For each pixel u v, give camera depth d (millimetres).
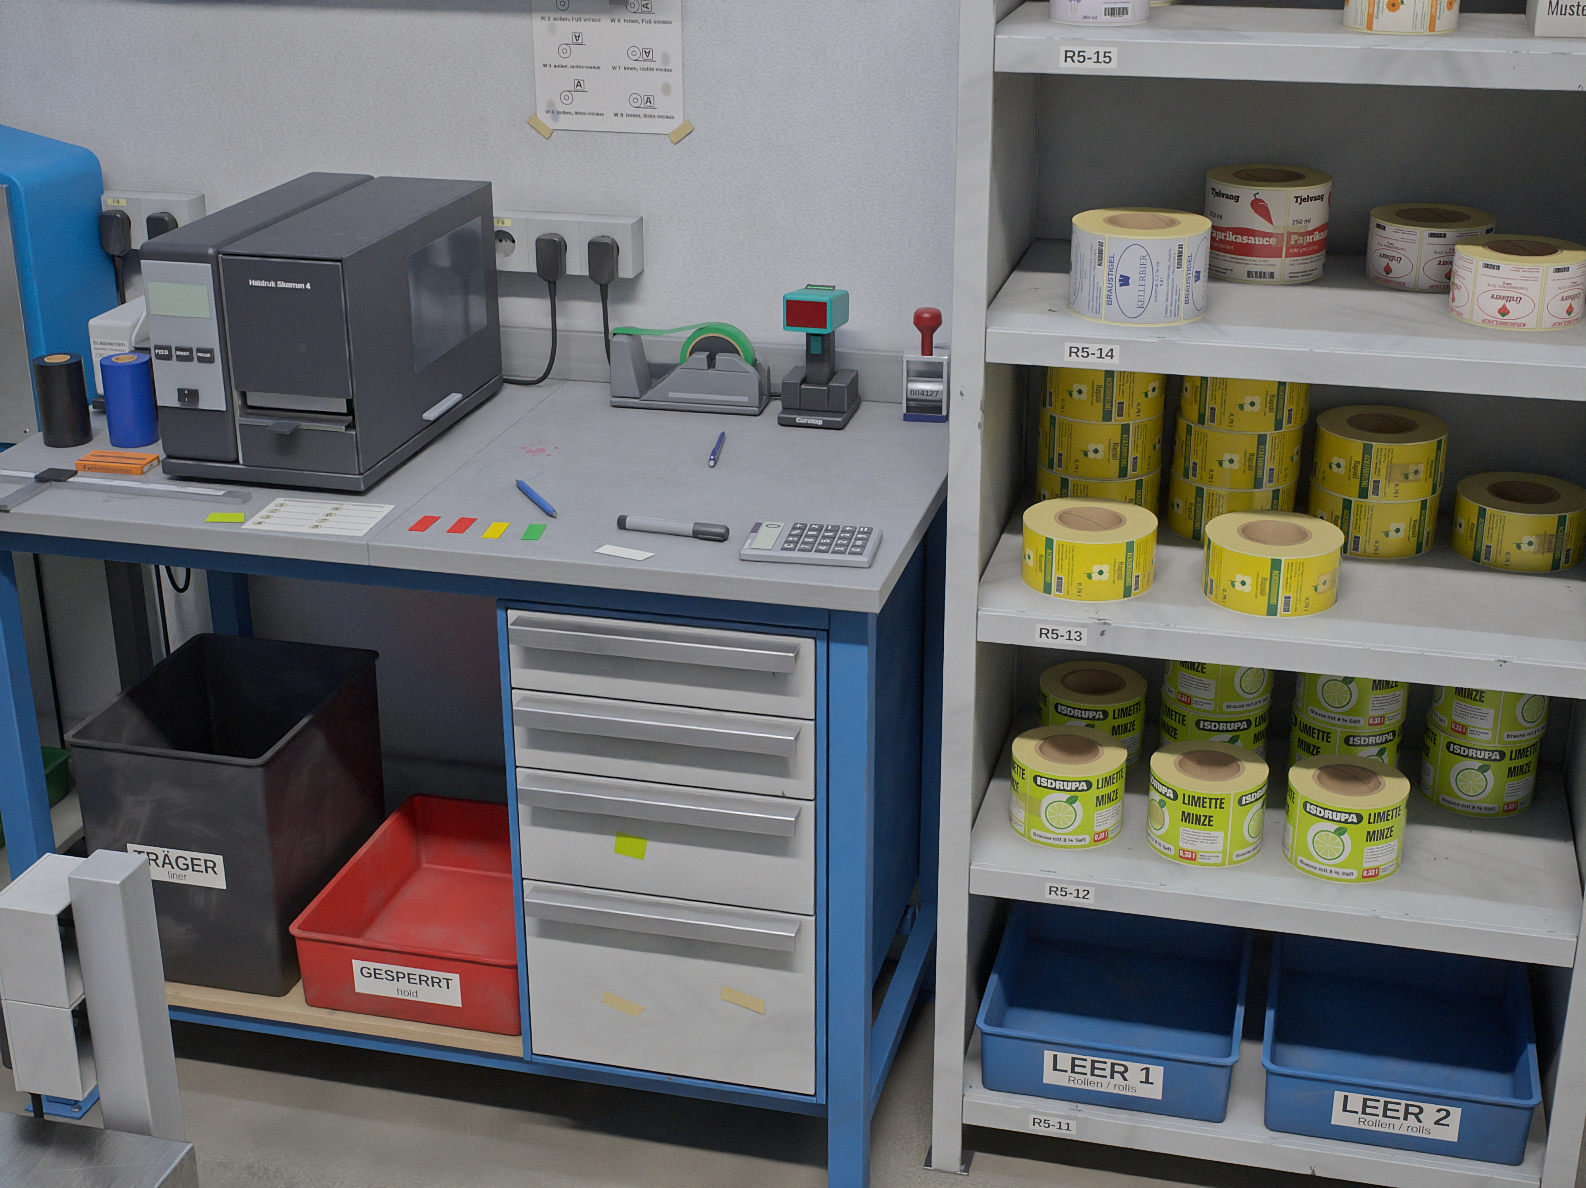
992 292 2545
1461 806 2777
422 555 2461
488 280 2928
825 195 2906
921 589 2988
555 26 2913
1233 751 2720
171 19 3052
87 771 2849
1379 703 2761
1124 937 3112
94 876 1465
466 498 2611
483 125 2992
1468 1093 2624
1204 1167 2846
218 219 2677
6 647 2721
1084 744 2758
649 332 2931
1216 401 2670
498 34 2939
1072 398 2714
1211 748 2728
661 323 3033
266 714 3177
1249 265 2592
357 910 3032
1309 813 2612
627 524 2499
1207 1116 2732
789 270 2958
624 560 2416
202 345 2583
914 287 2922
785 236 2941
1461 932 2528
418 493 2629
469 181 2907
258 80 3052
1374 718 2768
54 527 2574
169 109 3103
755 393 2897
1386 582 2614
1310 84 2679
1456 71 2186
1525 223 2675
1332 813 2591
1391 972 3026
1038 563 2577
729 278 2983
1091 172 2786
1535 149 2641
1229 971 3059
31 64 3132
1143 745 2937
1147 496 2766
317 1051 3103
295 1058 3087
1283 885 2615
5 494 2632
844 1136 2667
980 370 2425
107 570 3312
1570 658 2400
